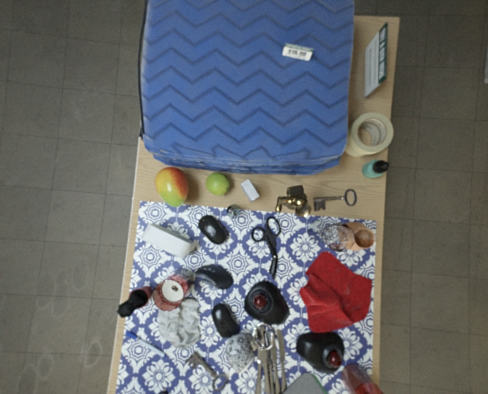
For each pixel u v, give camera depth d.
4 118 1.482
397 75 1.496
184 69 0.588
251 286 0.720
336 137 0.583
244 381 0.706
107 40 1.508
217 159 0.601
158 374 0.708
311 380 0.704
